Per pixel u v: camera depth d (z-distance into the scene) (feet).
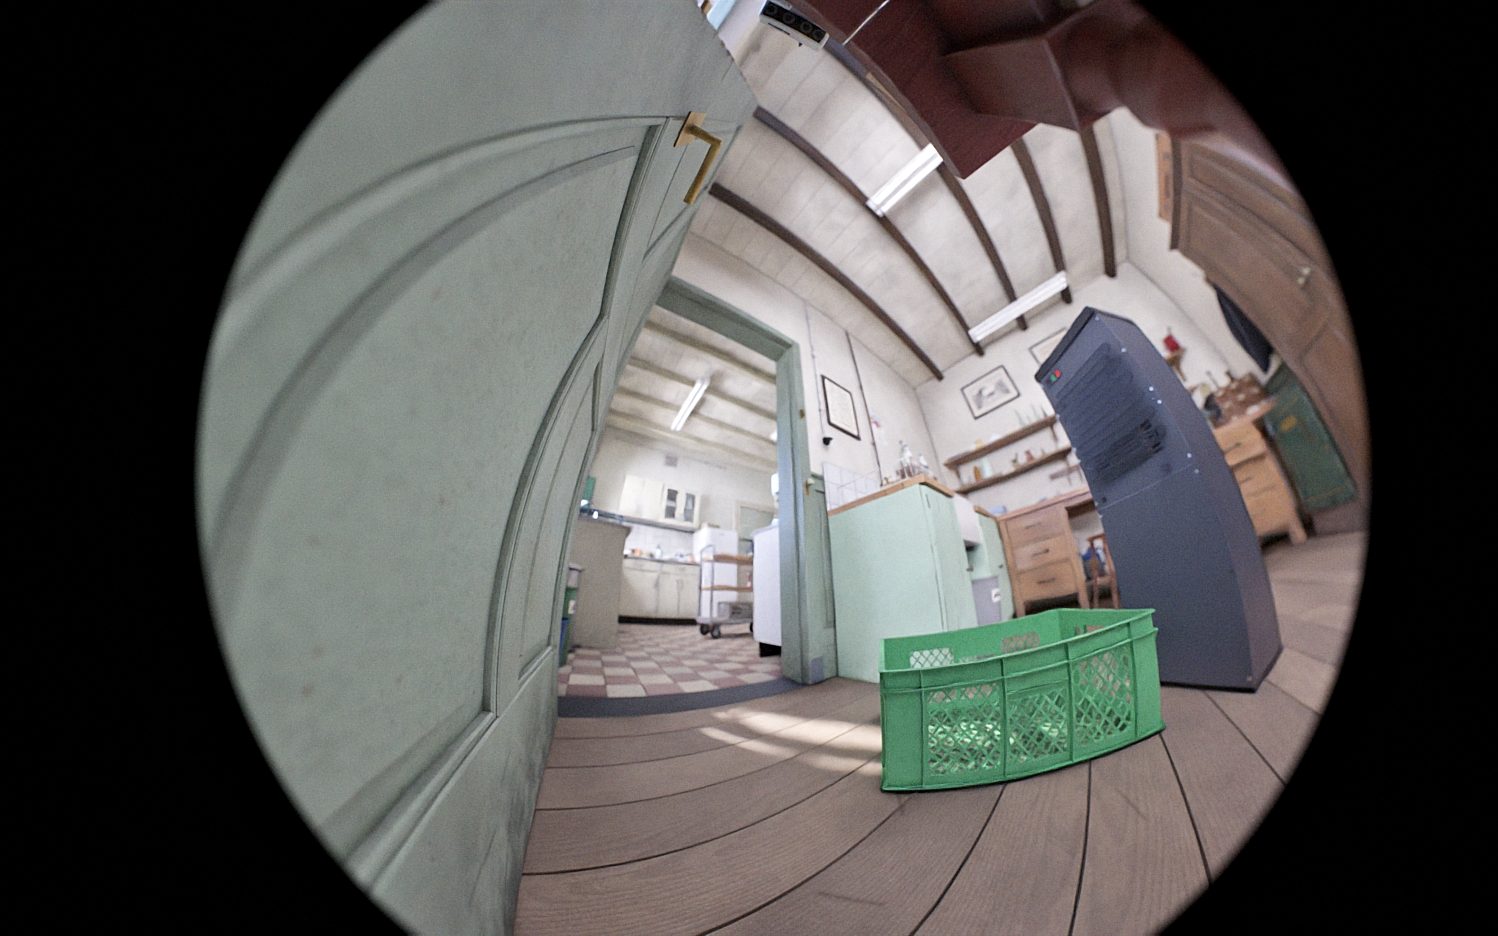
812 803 1.034
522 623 0.945
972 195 4.432
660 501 13.114
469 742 0.316
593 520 5.688
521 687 0.803
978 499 8.444
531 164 0.246
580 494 2.241
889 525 3.794
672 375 10.524
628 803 0.889
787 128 3.401
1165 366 1.193
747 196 5.025
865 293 7.552
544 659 1.289
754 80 2.609
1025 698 1.685
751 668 4.428
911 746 1.143
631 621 9.787
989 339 8.777
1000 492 7.842
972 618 3.262
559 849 0.435
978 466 8.681
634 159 0.580
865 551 4.021
